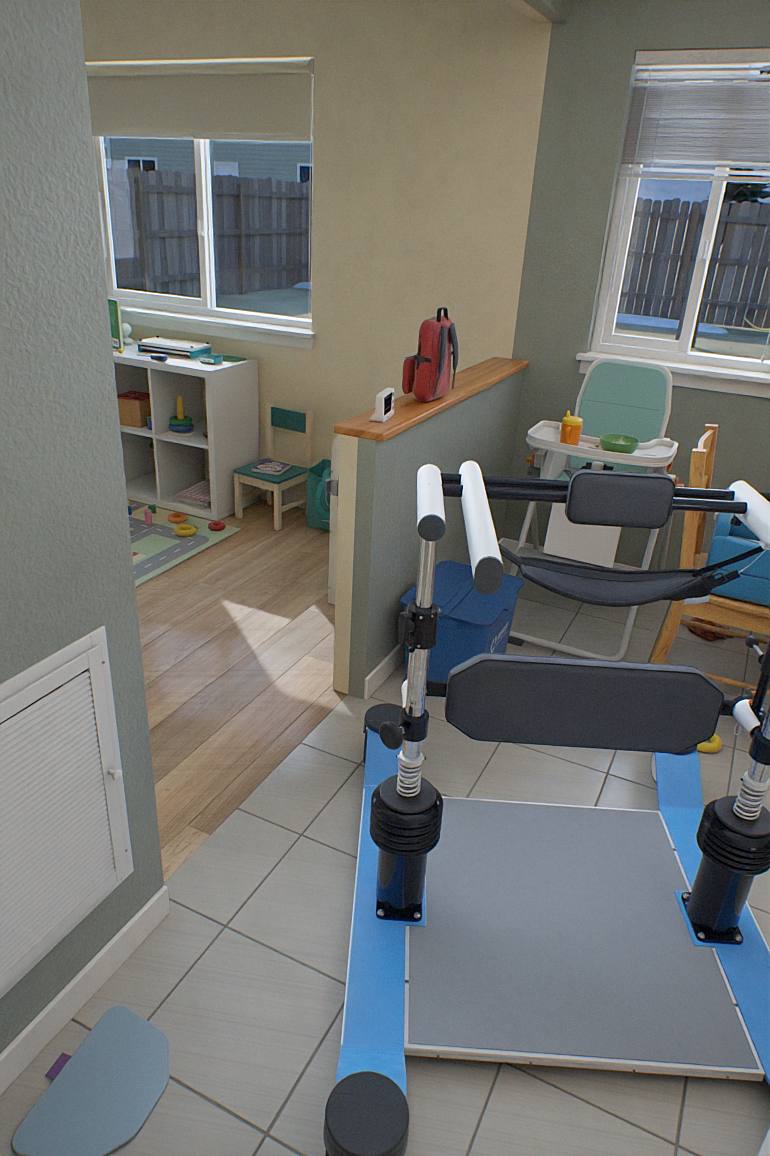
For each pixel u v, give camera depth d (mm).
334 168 3515
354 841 2092
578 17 2901
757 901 1976
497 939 1769
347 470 2372
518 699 1698
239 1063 1546
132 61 3767
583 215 3140
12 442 1165
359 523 2424
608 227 3152
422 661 1554
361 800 2235
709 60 2779
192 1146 1408
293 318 4013
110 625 1452
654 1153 1434
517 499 1562
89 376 1268
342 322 3777
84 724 1439
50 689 1334
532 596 3453
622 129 2978
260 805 2197
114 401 1329
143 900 1766
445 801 2167
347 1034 1550
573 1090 1531
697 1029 1597
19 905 1392
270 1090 1502
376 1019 1582
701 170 2935
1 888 1343
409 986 1653
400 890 1776
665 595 1520
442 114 3232
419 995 1635
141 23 3662
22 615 1260
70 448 1268
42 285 1148
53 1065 1518
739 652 3098
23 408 1169
